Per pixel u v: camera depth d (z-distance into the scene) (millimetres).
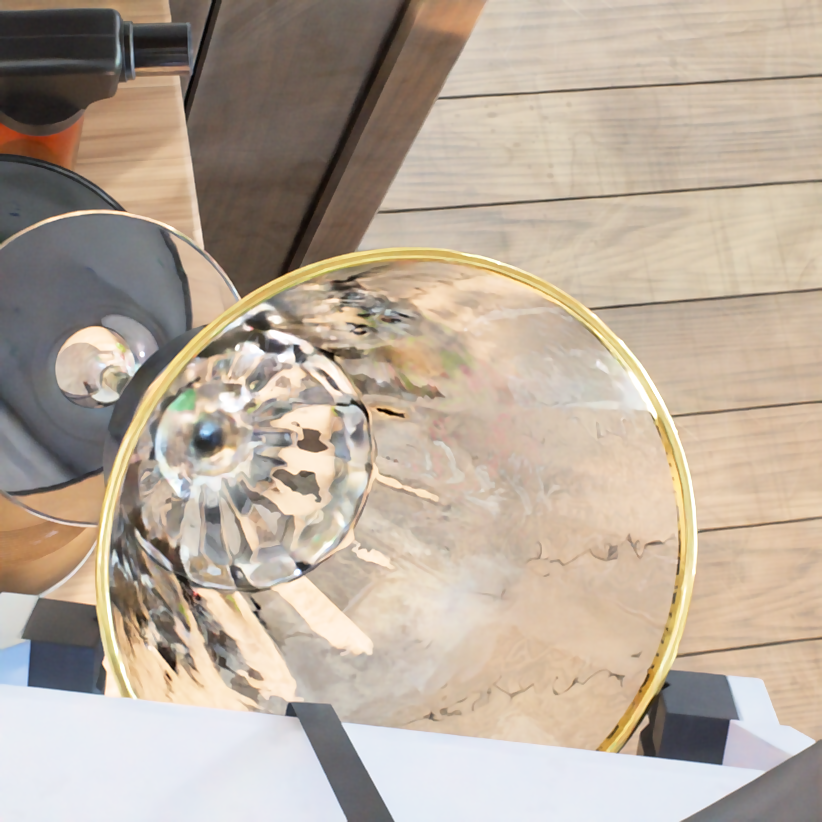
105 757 227
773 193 1931
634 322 1866
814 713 1796
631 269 1880
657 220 1899
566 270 1868
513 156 1889
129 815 216
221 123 1118
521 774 234
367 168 1184
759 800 129
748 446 1854
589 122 1914
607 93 1926
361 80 1094
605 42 1940
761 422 1863
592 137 1910
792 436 1865
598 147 1908
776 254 1914
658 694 287
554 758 238
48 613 283
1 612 281
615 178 1903
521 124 1900
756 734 272
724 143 1935
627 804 230
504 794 229
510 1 1933
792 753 267
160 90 908
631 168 1909
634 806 230
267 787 225
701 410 1855
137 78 908
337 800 207
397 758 234
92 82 765
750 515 1836
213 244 1284
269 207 1241
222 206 1228
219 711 241
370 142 1150
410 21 1021
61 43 756
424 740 240
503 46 1918
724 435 1853
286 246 1306
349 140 1152
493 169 1881
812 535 1842
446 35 1039
